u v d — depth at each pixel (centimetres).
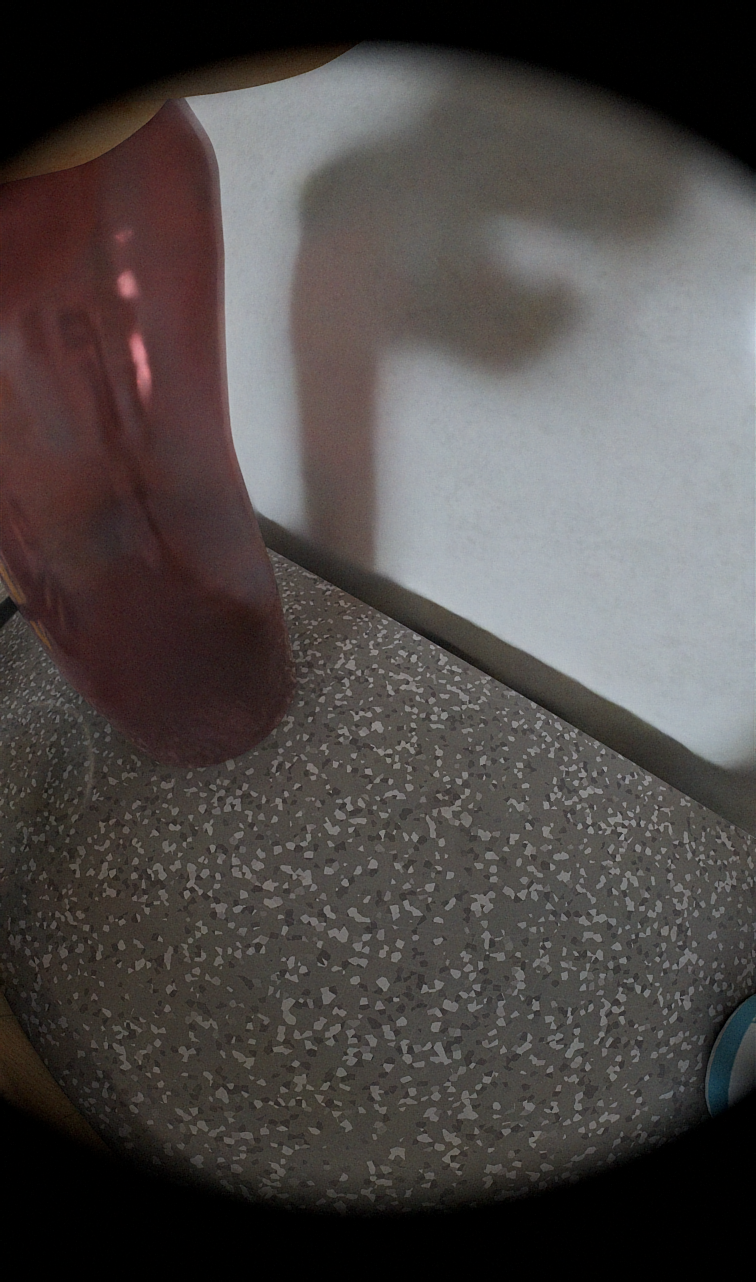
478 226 6.4
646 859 8.2
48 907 6.7
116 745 11.2
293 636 15.4
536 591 13.5
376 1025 5.7
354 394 13.6
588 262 5.6
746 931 5.6
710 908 6.6
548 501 11.1
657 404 6.9
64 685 13.0
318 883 8.5
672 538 8.7
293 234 9.6
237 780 10.7
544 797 10.2
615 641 12.1
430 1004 6.0
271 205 8.9
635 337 6.2
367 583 21.0
